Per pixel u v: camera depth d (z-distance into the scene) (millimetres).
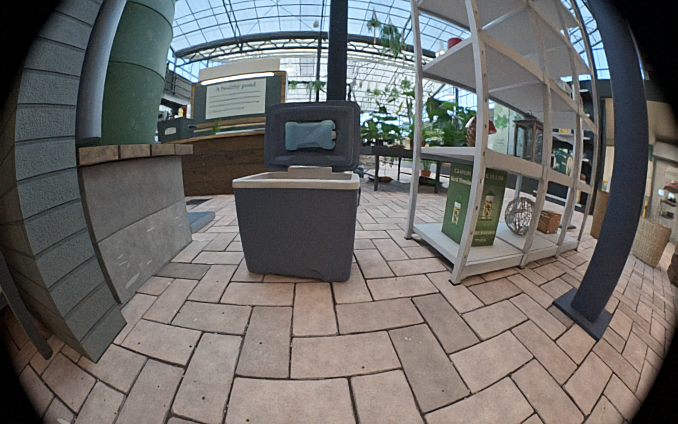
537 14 262
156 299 420
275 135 690
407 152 2017
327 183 482
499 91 639
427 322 427
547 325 320
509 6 322
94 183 274
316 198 497
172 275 542
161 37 359
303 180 486
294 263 565
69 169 160
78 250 192
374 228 1047
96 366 159
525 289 487
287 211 514
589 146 1813
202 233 905
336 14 1005
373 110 18148
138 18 220
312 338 387
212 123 2392
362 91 14993
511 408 173
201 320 390
